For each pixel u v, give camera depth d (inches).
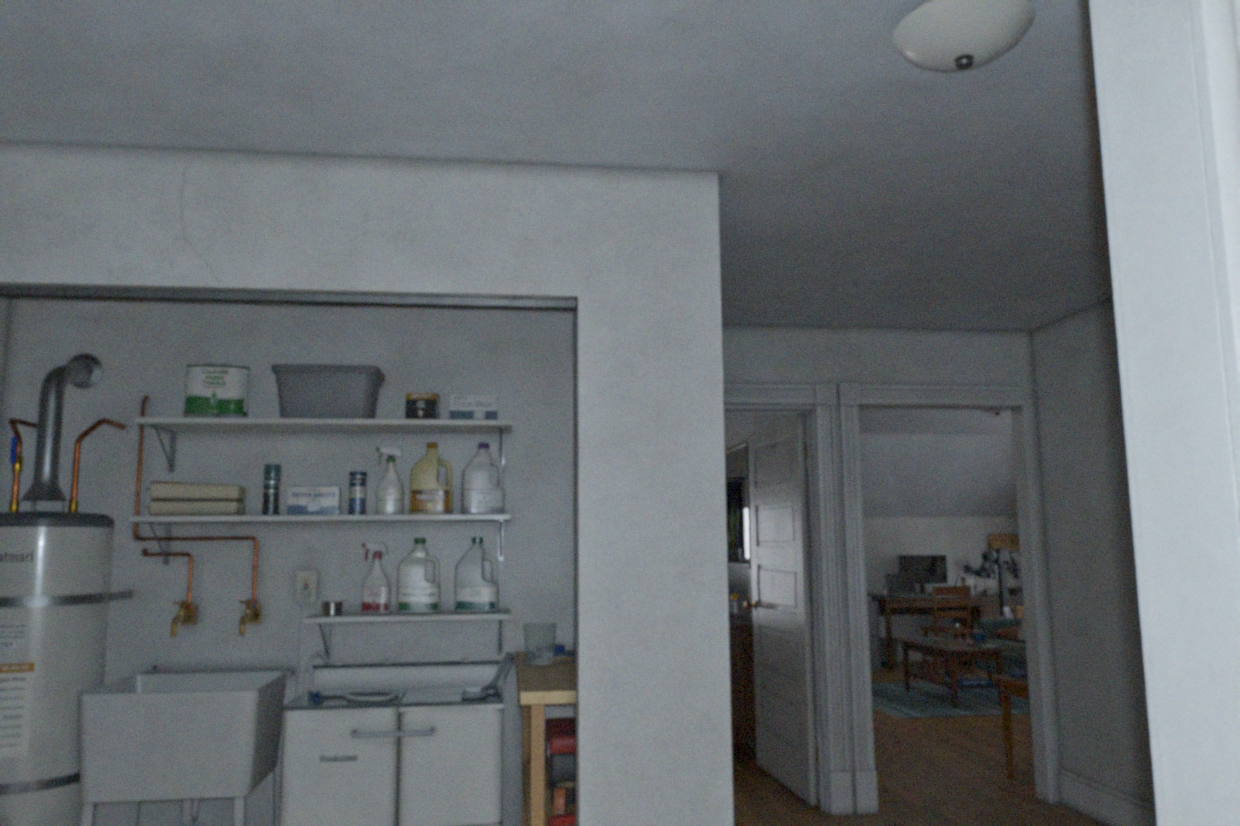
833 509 191.73
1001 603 385.34
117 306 149.90
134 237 104.76
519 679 118.94
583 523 106.76
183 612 140.59
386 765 126.31
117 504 145.84
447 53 86.37
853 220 132.25
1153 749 35.04
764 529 221.11
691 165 112.48
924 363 199.39
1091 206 127.56
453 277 108.73
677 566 107.45
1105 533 177.64
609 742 103.82
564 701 109.15
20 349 147.15
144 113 97.73
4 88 92.16
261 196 107.19
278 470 142.84
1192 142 33.22
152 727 120.66
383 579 141.66
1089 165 113.58
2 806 121.43
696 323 111.70
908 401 196.96
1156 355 34.95
